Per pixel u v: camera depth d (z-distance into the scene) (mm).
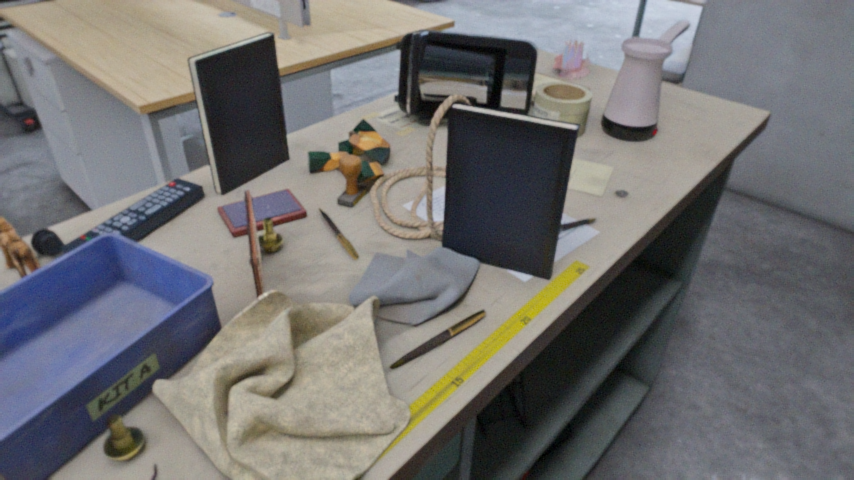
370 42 2002
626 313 1368
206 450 531
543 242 733
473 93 1085
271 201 875
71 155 2319
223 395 548
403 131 1105
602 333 1313
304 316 627
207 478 527
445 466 711
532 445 1076
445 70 1074
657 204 919
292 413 527
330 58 1906
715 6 2478
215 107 840
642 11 2762
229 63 835
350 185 888
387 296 695
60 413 512
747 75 2508
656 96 1058
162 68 1760
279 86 931
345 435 560
